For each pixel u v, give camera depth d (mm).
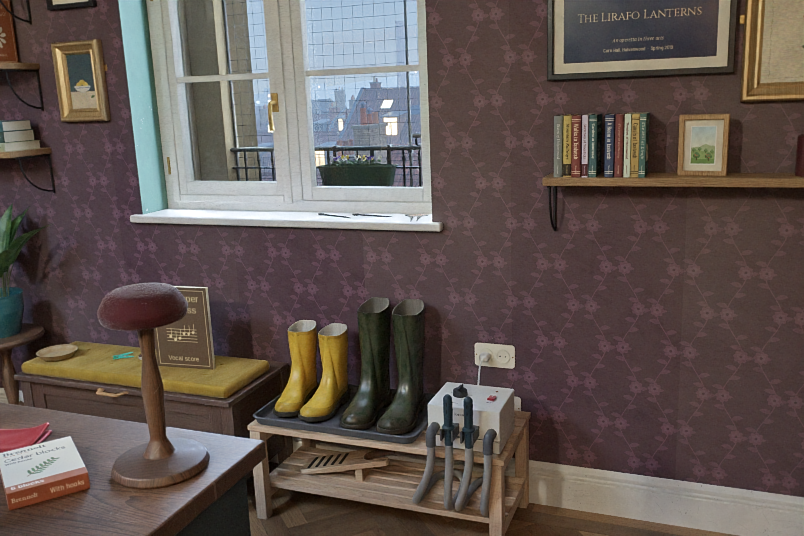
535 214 2481
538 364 2590
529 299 2551
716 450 2437
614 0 2246
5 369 3185
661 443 2496
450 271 2631
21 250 3333
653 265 2382
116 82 2960
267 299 2927
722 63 2181
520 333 2589
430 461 2330
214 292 3010
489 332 2629
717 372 2383
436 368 2732
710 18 2166
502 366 2633
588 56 2306
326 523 2618
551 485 2651
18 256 3347
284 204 2991
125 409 2801
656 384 2460
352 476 2686
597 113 2344
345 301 2806
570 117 2254
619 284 2433
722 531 2470
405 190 2804
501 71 2421
